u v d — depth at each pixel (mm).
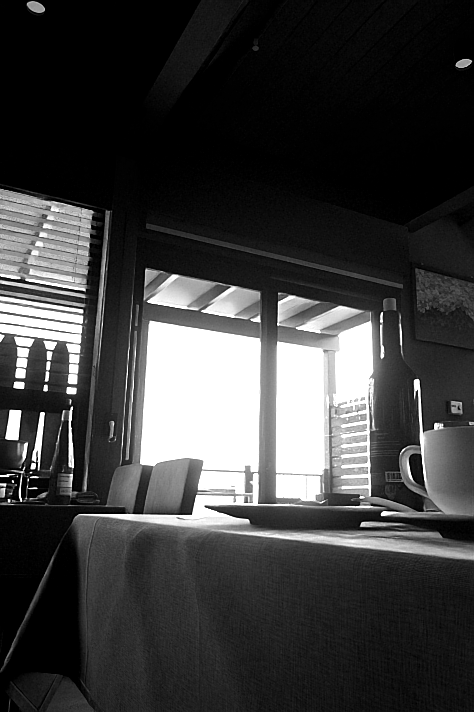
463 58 2993
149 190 3434
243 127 3767
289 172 4102
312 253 3965
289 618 350
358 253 4099
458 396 4421
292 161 4132
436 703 246
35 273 5769
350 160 4104
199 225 3597
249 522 669
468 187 3890
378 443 813
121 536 659
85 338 3331
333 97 3469
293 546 363
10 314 3109
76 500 2033
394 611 275
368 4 2812
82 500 2044
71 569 845
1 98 3244
